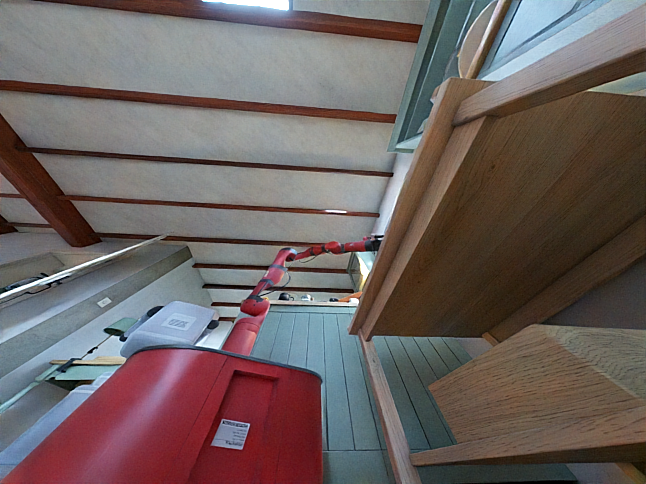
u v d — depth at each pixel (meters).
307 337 0.923
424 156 0.332
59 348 1.333
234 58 1.460
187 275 2.665
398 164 1.857
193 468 0.221
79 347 1.451
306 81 1.550
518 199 0.386
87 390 0.847
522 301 0.616
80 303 1.433
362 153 1.900
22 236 2.552
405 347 0.896
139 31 1.366
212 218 2.350
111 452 0.195
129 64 1.473
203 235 2.511
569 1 0.304
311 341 0.895
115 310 1.702
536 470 0.525
